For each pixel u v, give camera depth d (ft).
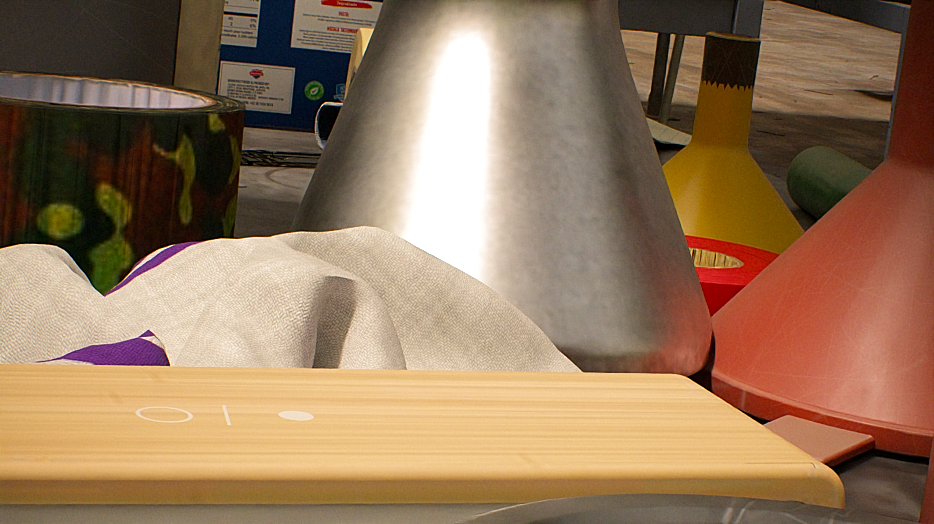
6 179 2.199
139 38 2.608
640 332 2.127
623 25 10.408
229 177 2.336
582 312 2.103
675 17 10.478
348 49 3.649
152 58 2.622
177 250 2.074
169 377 1.115
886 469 2.069
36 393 1.062
